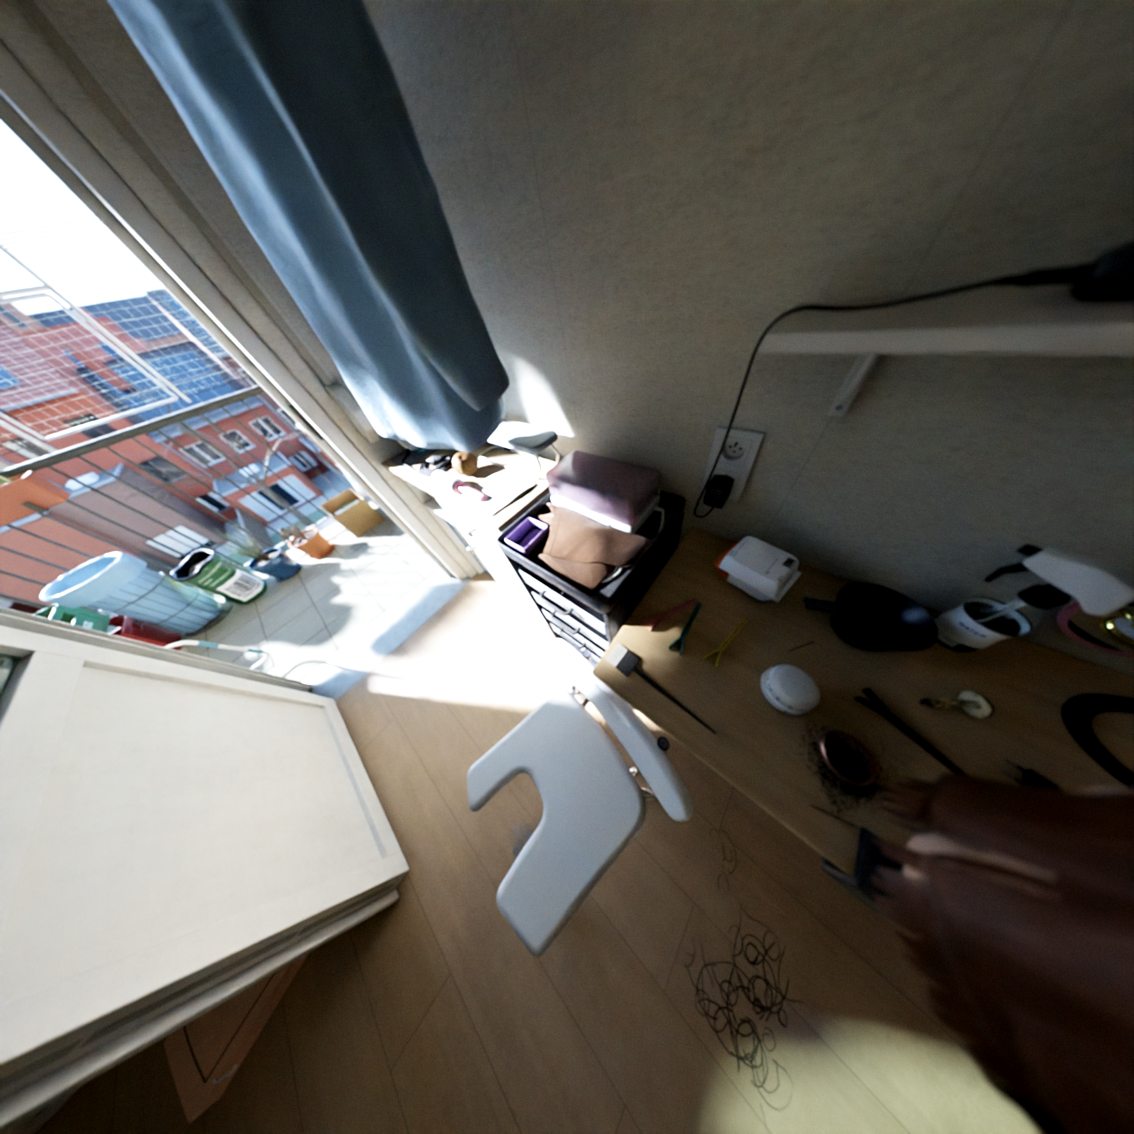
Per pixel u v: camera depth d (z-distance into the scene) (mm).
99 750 591
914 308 251
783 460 473
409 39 399
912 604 432
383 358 481
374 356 481
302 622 1711
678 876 795
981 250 251
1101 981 117
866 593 470
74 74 484
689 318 419
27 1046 326
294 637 1641
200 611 1758
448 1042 682
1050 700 373
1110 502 299
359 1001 744
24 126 514
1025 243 237
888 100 232
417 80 426
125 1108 697
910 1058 581
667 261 390
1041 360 269
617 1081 616
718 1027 637
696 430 532
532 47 333
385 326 443
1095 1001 117
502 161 430
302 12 223
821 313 288
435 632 1495
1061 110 200
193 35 270
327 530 2384
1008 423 305
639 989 686
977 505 364
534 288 539
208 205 621
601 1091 612
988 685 395
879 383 344
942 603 471
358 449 1022
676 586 589
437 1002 723
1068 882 138
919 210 256
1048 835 150
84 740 586
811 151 269
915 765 354
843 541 503
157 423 1539
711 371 449
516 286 560
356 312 432
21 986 358
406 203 303
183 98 327
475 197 491
